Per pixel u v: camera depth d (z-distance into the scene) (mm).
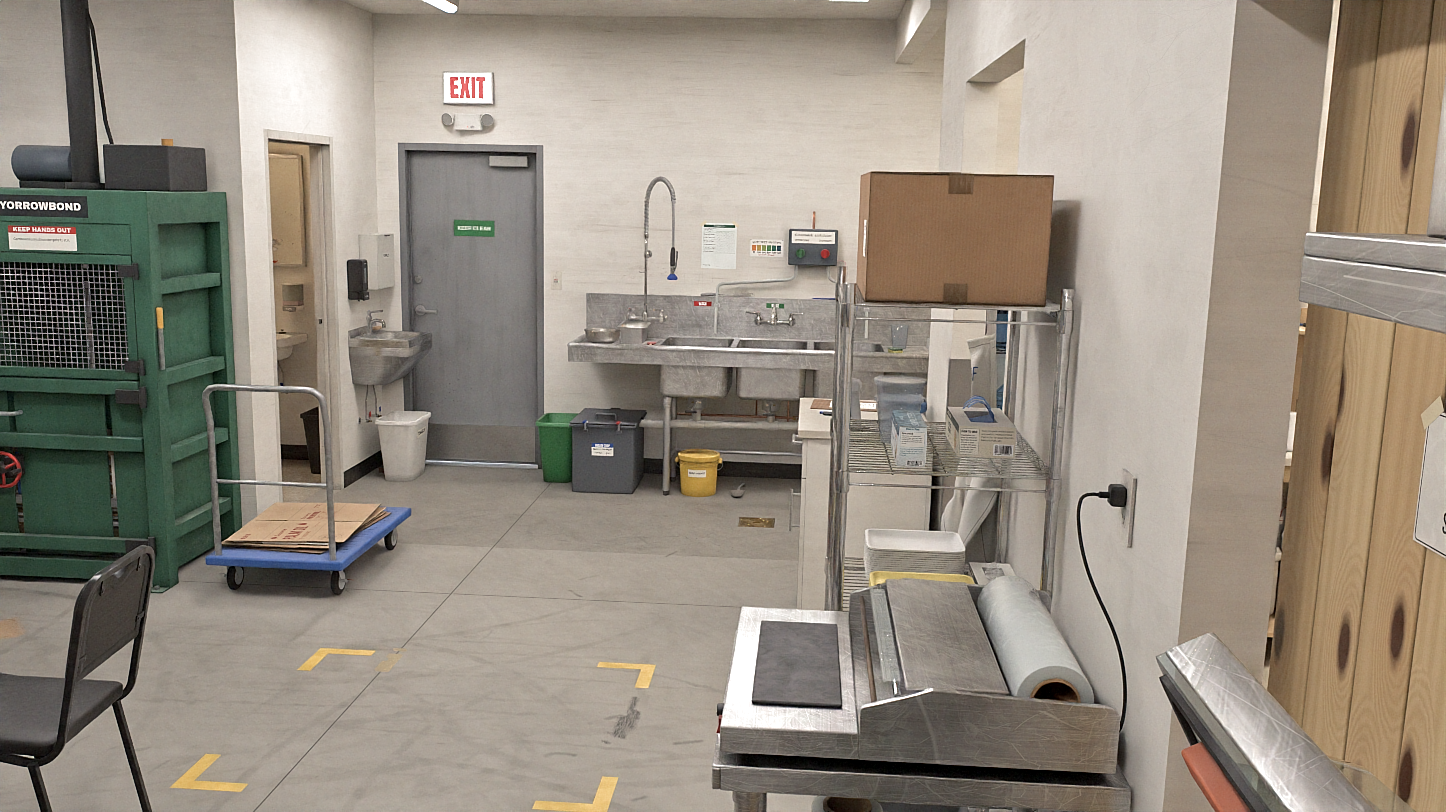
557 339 7585
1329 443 1568
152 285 5094
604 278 7497
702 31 7200
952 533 2954
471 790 3605
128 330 5129
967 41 4277
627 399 7617
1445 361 1290
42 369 5188
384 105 7417
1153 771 1772
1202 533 1651
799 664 2139
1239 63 1544
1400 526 1375
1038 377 2754
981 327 4420
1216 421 1623
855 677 2193
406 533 6245
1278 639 1713
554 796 3581
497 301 7642
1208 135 1623
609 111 7321
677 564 5829
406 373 7503
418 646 4721
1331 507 1556
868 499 4623
